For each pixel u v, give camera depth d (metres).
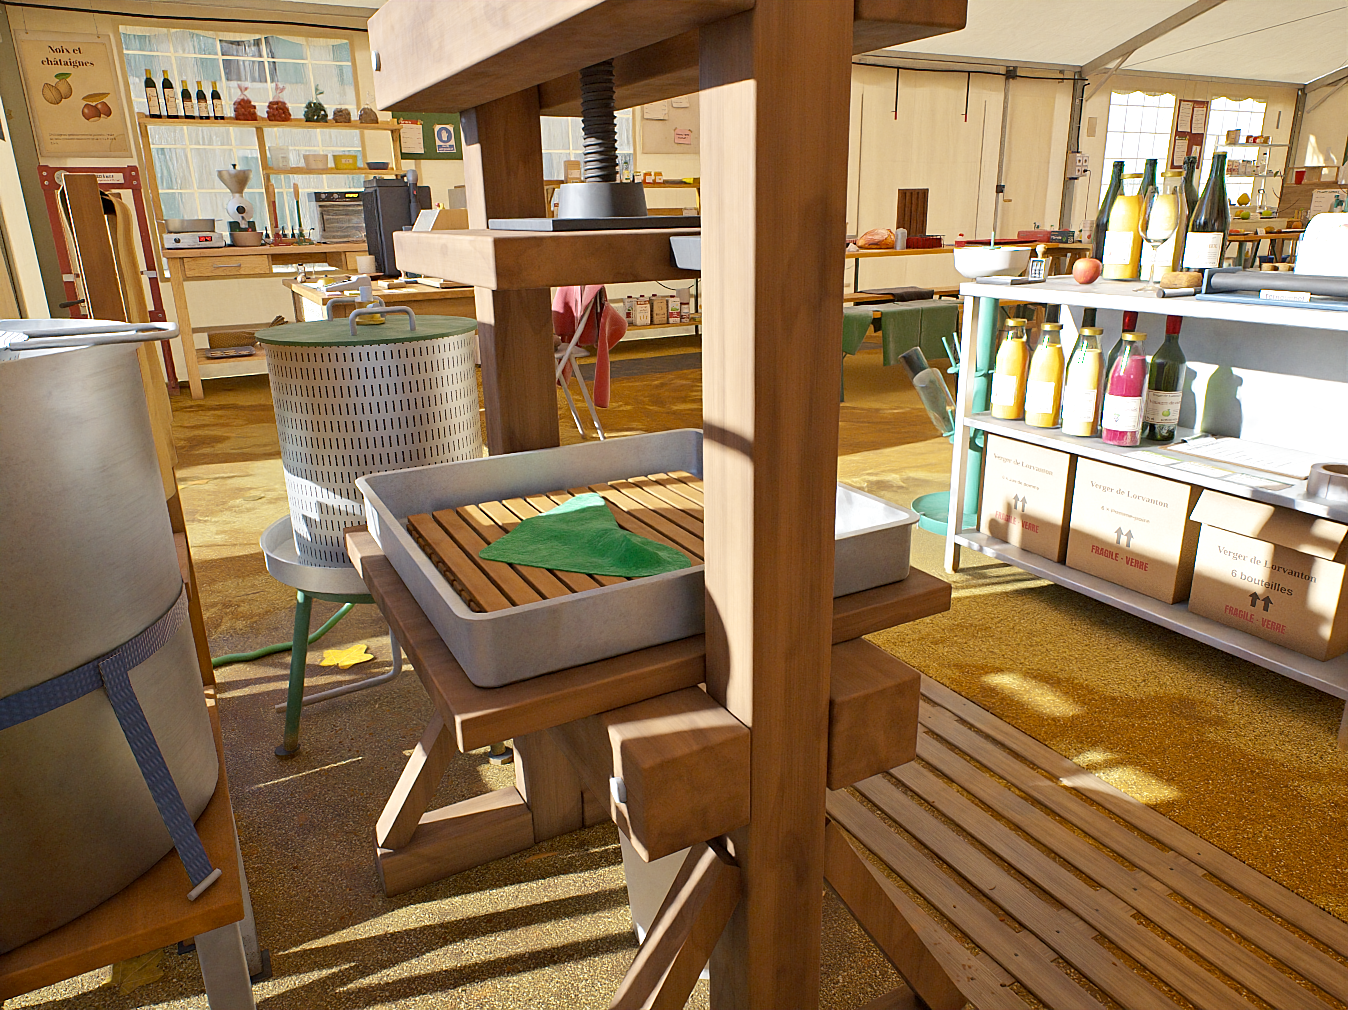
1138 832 1.548
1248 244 11.209
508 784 1.699
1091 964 1.274
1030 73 8.716
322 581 1.583
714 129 0.701
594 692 0.819
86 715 0.766
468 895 1.425
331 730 1.889
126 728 0.784
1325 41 9.513
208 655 2.039
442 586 0.842
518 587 0.964
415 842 1.441
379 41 1.133
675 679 0.859
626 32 0.703
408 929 1.359
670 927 0.877
